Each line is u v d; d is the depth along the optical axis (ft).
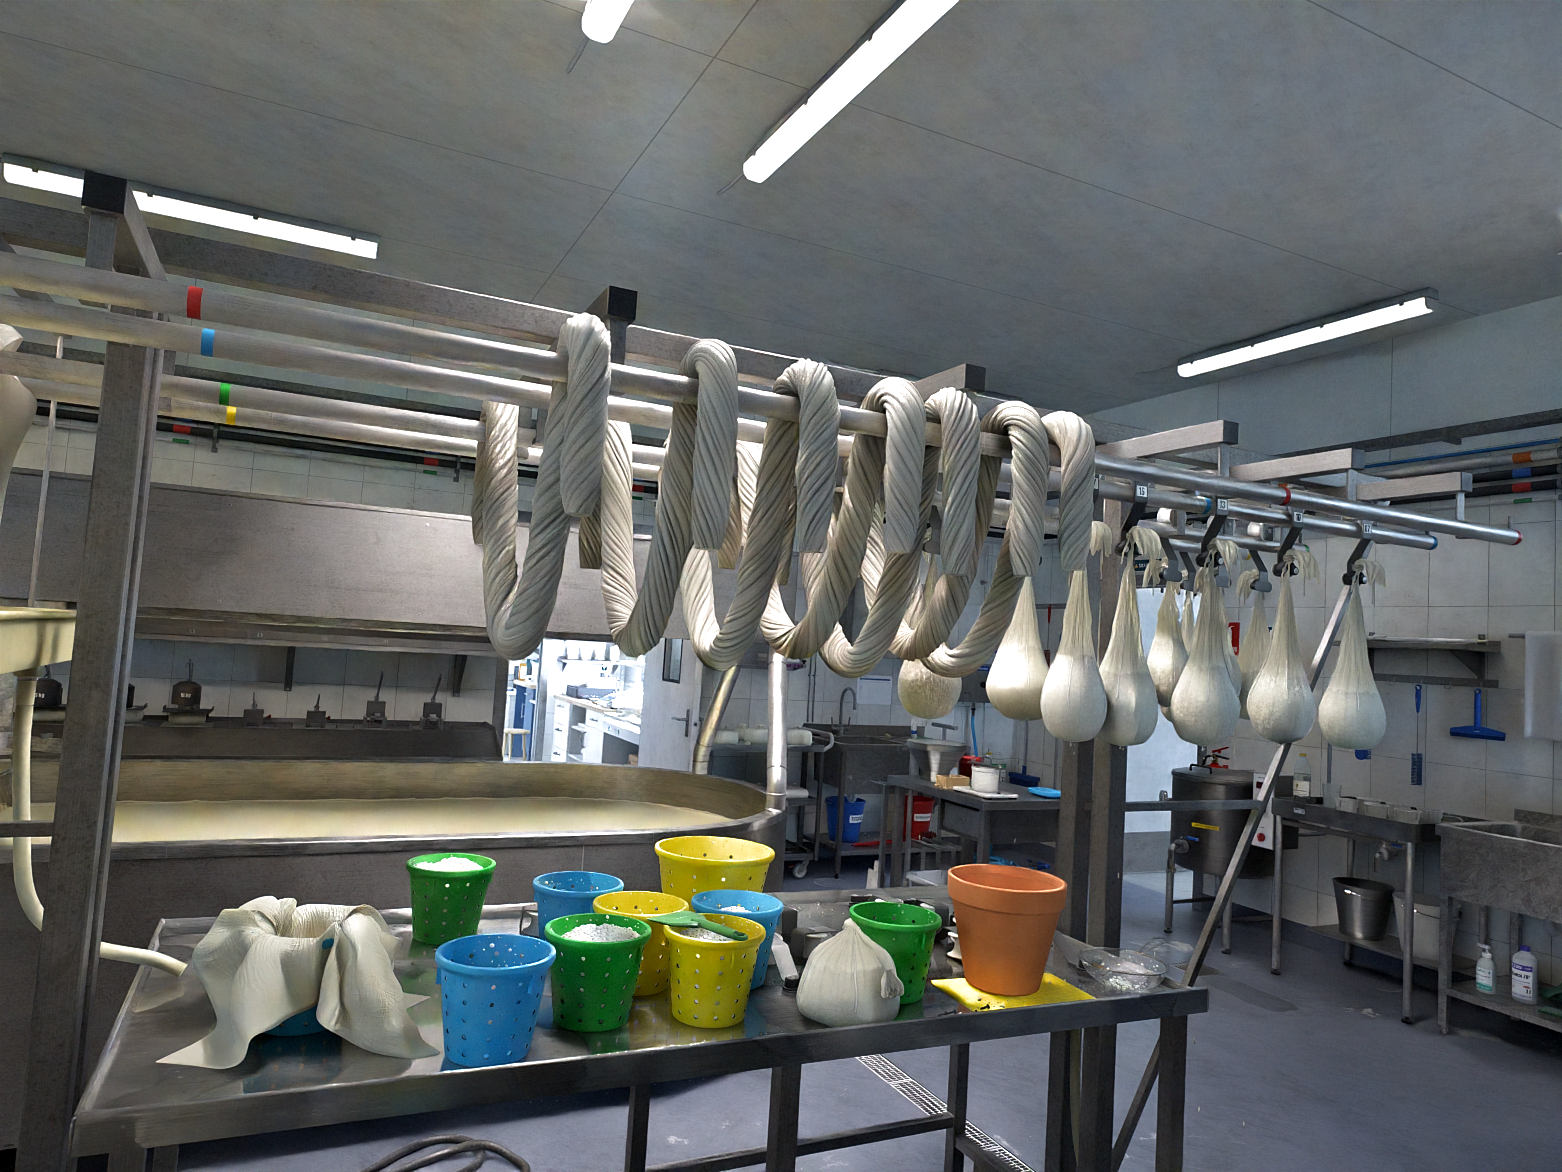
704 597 6.897
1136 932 18.721
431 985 6.161
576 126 12.270
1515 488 15.705
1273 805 16.847
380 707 18.538
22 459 17.078
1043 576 25.860
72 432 17.403
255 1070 4.847
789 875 21.576
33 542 10.028
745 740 21.254
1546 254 14.154
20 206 5.196
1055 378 21.908
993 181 13.014
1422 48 9.740
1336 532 8.805
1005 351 20.202
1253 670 10.082
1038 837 15.170
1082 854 8.438
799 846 21.901
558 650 31.504
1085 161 12.345
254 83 11.739
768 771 12.636
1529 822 15.268
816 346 20.664
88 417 17.310
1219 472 7.435
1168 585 9.749
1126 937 18.334
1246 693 10.035
